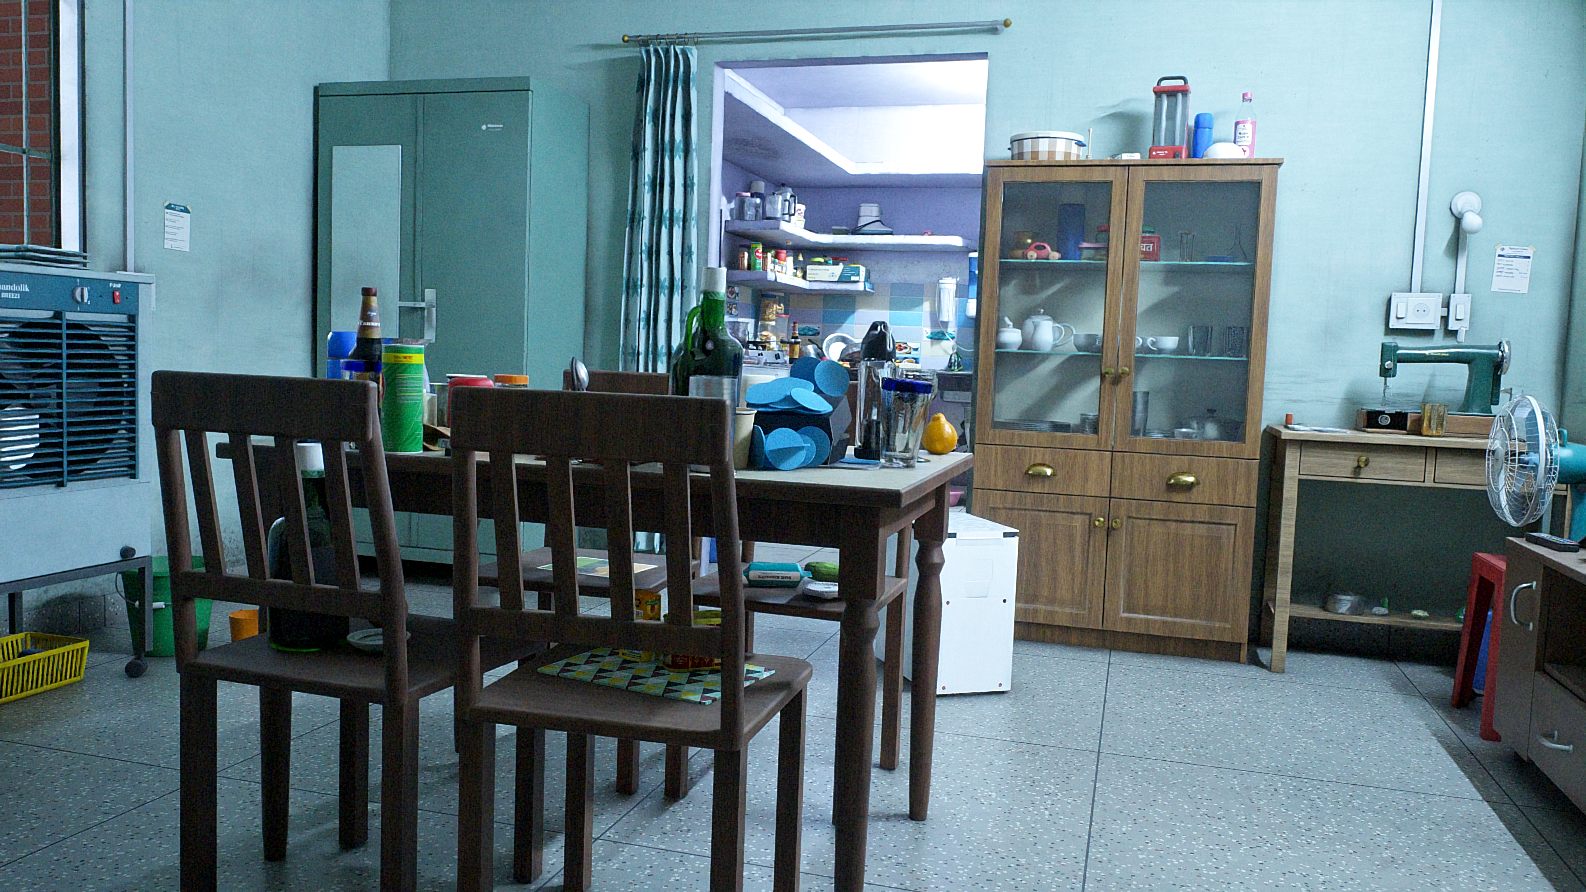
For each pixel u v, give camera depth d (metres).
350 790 2.155
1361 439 3.551
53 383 3.193
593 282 4.720
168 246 3.865
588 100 4.678
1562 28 3.729
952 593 3.253
